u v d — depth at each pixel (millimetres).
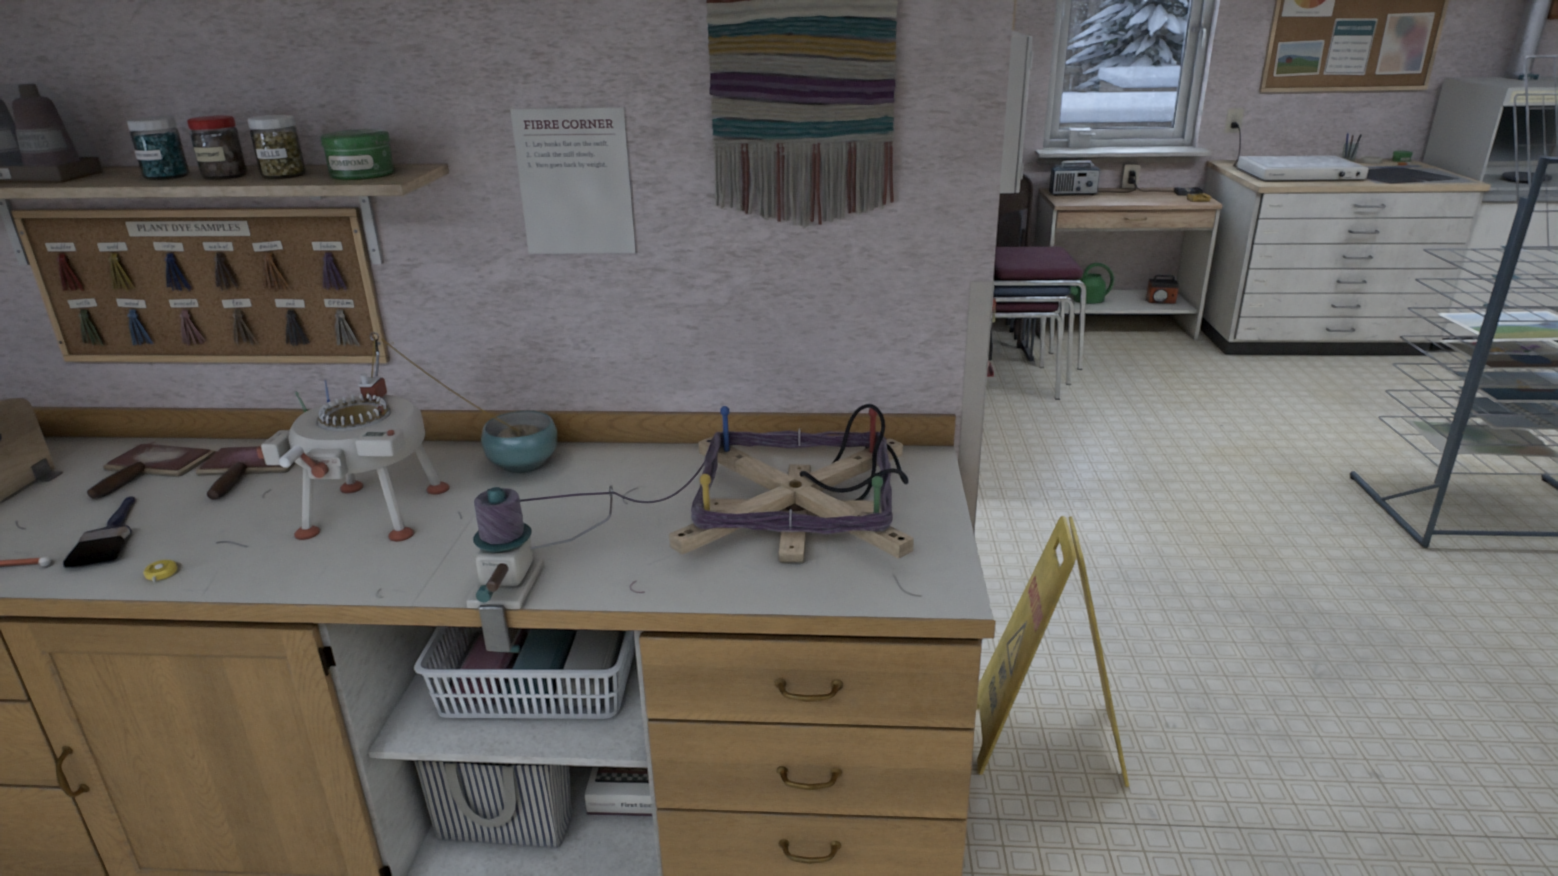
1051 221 4952
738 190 1877
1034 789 2339
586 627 1577
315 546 1766
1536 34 4664
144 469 2043
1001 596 3067
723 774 1747
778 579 1639
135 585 1662
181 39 1850
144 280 2052
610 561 1700
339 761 1795
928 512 1833
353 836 1877
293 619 1609
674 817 1800
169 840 1929
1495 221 4590
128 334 2109
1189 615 2957
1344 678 2681
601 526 1810
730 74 1790
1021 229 5384
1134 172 5134
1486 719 2524
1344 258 4630
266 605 1601
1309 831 2209
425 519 1847
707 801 1777
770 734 1700
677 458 2062
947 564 1670
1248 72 4969
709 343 2043
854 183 1859
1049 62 5010
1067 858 2155
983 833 2222
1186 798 2304
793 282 1975
